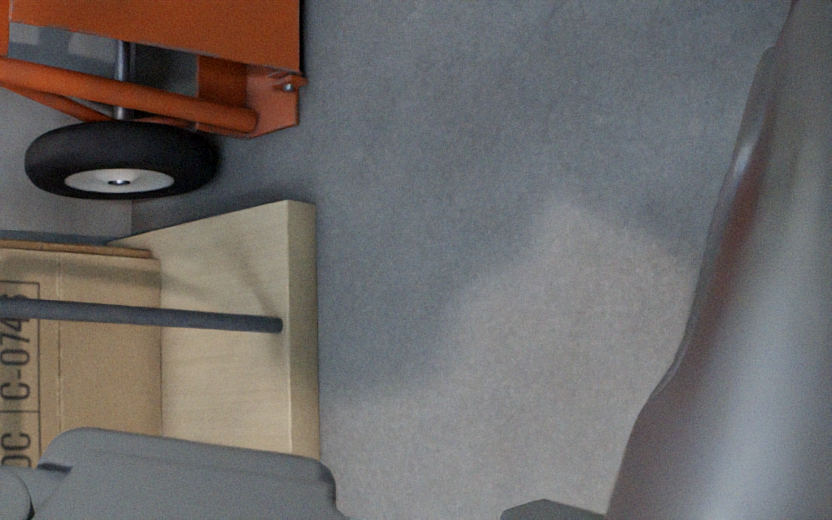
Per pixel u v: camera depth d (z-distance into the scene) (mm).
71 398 1141
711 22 841
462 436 1005
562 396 938
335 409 1103
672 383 73
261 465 90
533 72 951
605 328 911
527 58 955
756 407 62
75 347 1145
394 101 1052
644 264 887
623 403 901
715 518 60
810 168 70
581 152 922
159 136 1086
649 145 881
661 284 877
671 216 870
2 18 939
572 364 931
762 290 66
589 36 914
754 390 63
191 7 1022
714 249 82
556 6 934
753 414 62
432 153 1024
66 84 983
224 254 1146
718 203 82
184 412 1188
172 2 1008
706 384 66
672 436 67
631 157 892
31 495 88
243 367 1128
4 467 85
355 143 1084
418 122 1034
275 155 1157
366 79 1075
